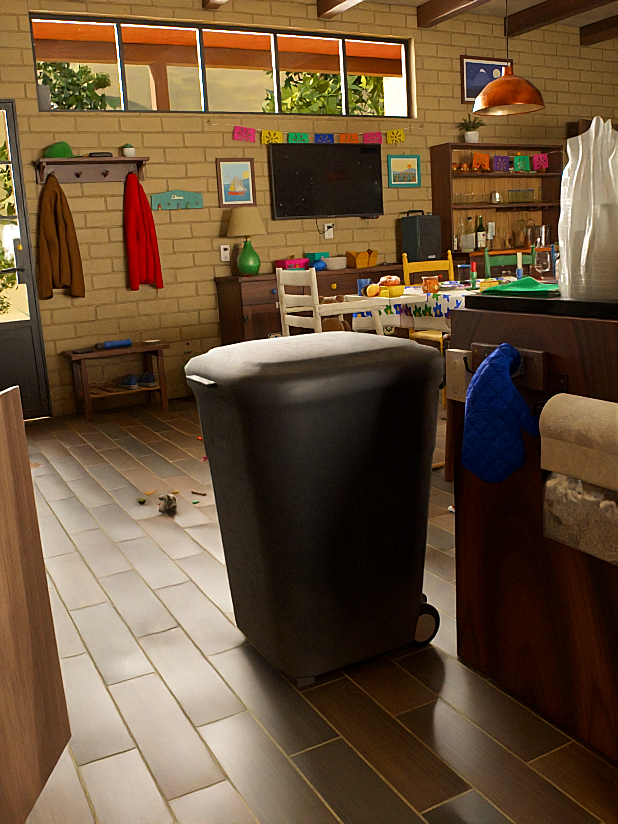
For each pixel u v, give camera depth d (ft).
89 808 4.900
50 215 16.391
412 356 5.917
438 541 8.999
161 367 17.265
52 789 5.098
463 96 21.173
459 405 5.955
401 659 6.505
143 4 16.902
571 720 5.344
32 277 16.787
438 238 20.344
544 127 22.781
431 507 10.151
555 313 5.023
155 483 11.951
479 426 5.053
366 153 19.824
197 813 4.814
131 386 17.154
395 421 5.952
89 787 5.106
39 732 4.377
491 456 5.026
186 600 7.862
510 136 22.234
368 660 6.521
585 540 4.636
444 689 6.022
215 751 5.429
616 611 4.834
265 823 4.697
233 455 5.964
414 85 20.527
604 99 23.728
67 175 16.686
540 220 23.185
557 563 5.251
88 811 4.873
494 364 5.004
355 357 5.814
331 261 18.681
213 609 7.629
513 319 5.278
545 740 5.313
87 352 16.582
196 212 18.252
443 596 7.607
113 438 15.072
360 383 5.679
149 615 7.574
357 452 5.843
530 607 5.565
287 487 5.667
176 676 6.442
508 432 4.981
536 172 22.821
